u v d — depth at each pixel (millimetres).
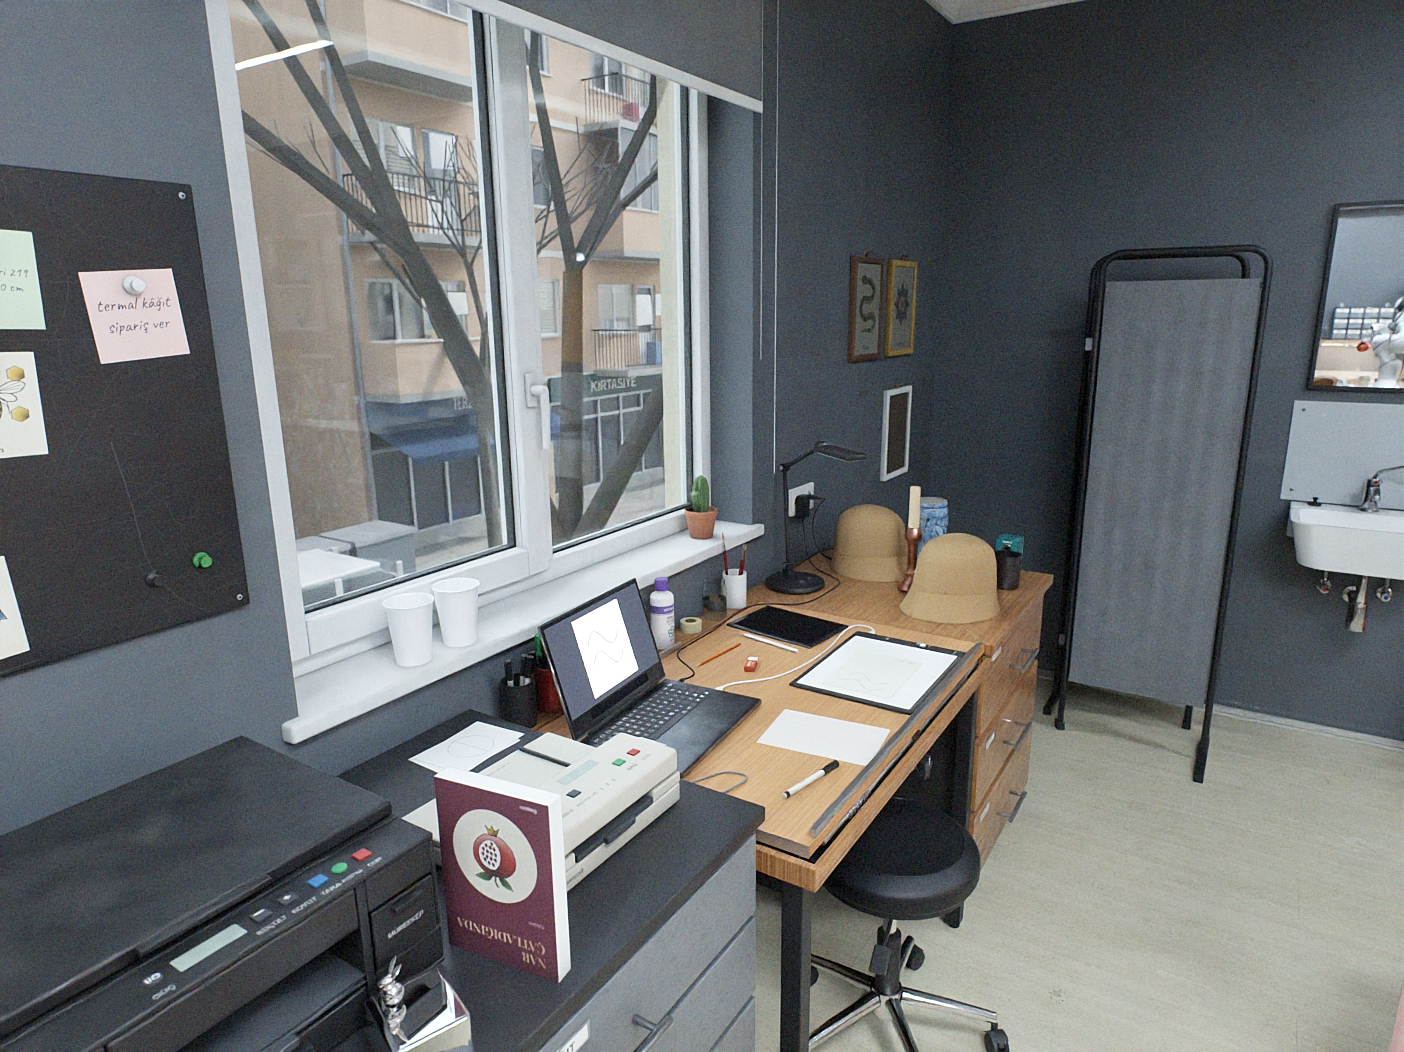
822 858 1310
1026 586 2460
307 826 919
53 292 995
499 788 933
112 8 1021
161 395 1105
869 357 3008
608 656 1692
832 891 1700
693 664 1946
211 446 1166
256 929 795
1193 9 2947
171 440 1122
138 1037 700
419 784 1351
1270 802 2751
